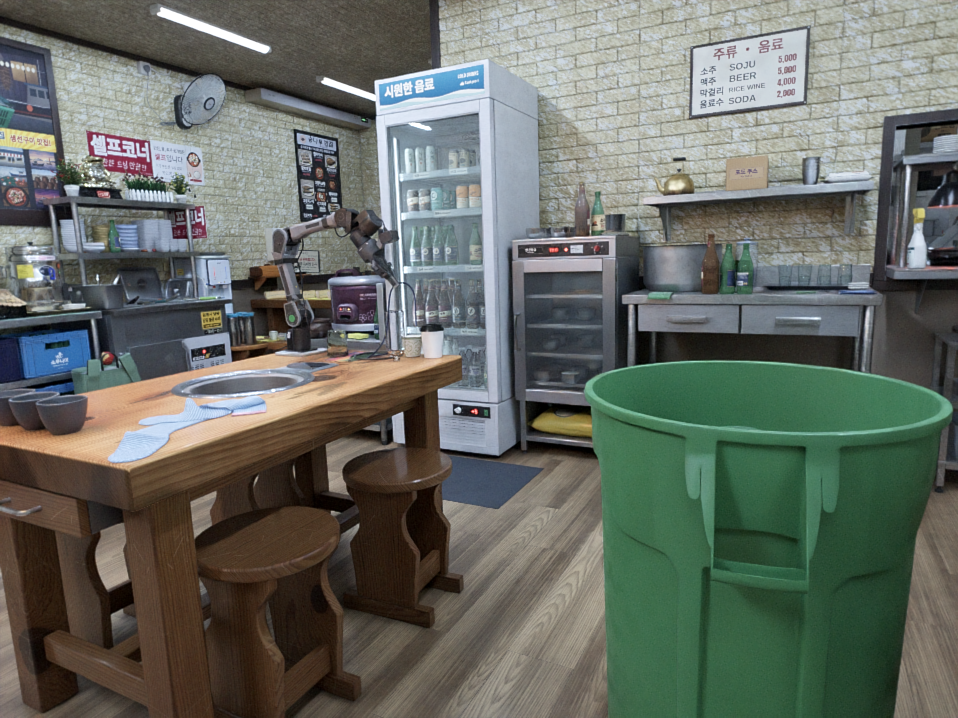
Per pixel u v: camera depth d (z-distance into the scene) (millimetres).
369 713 1460
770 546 966
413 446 2066
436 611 1870
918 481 963
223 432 1247
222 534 1430
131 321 3899
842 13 2773
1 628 1860
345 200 6723
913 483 956
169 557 1205
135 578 1220
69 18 3844
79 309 3708
